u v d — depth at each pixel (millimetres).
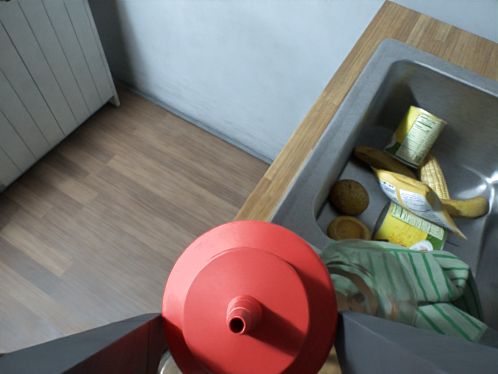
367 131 800
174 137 1677
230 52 1299
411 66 683
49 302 1247
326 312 108
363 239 611
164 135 1678
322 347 106
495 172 739
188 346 98
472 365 54
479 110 677
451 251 662
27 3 1111
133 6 1386
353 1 945
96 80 1529
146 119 1718
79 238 1378
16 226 1380
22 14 1114
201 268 103
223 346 97
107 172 1544
